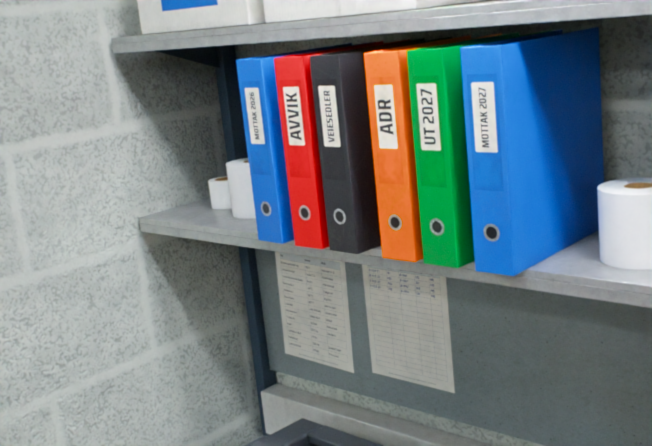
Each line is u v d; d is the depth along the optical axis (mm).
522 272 1301
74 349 1855
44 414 1819
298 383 2166
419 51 1286
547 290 1280
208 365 2117
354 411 2012
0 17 1682
